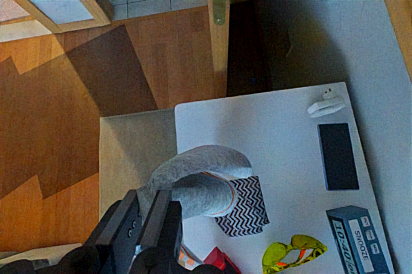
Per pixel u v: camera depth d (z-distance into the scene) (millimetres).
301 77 856
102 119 1415
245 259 487
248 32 1446
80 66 1521
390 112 439
